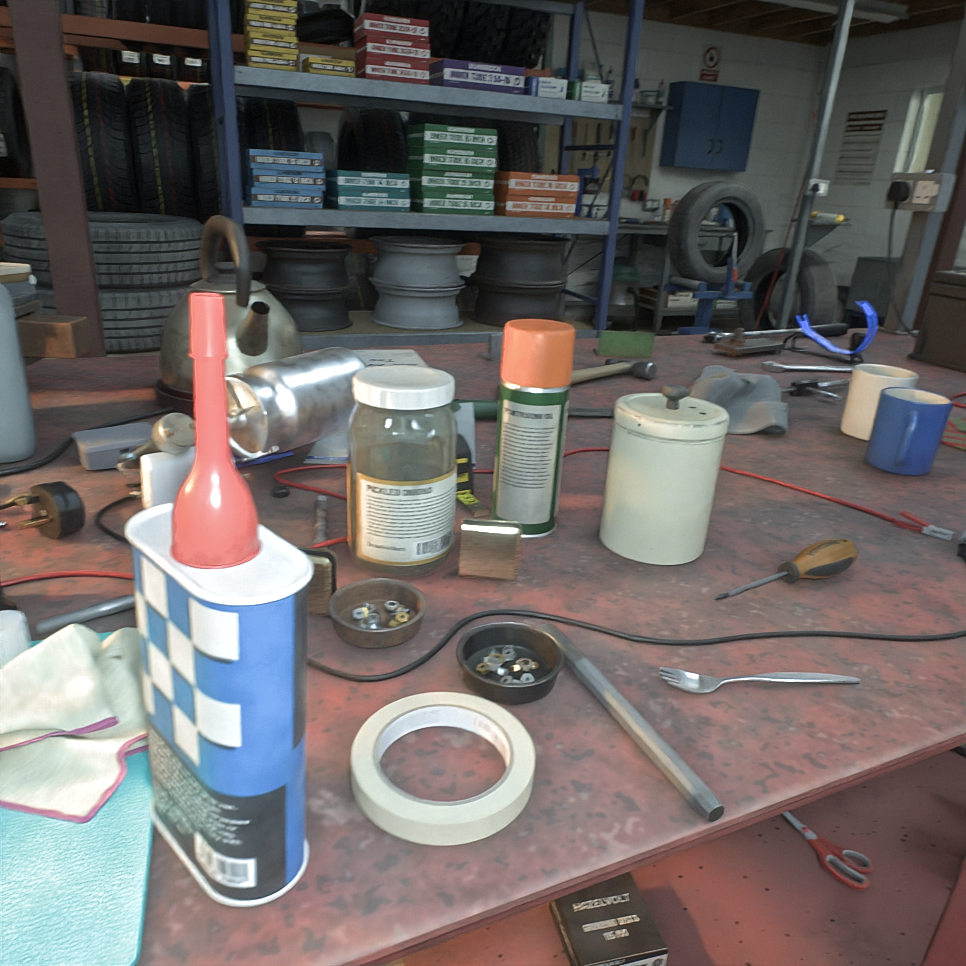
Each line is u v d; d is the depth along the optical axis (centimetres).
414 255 287.3
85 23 273.9
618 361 136.7
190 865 36.1
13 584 59.3
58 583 59.8
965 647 58.5
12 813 38.5
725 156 655.1
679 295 663.5
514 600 61.3
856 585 66.9
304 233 335.2
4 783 40.1
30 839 37.1
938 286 156.4
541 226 290.1
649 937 102.4
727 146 652.2
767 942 107.5
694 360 150.3
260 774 32.1
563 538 72.4
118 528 69.1
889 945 108.2
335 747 44.6
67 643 45.6
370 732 43.8
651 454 64.7
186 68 451.9
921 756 54.4
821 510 82.4
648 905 112.0
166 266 239.2
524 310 309.2
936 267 317.1
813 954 106.2
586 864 38.0
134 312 237.2
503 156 341.1
